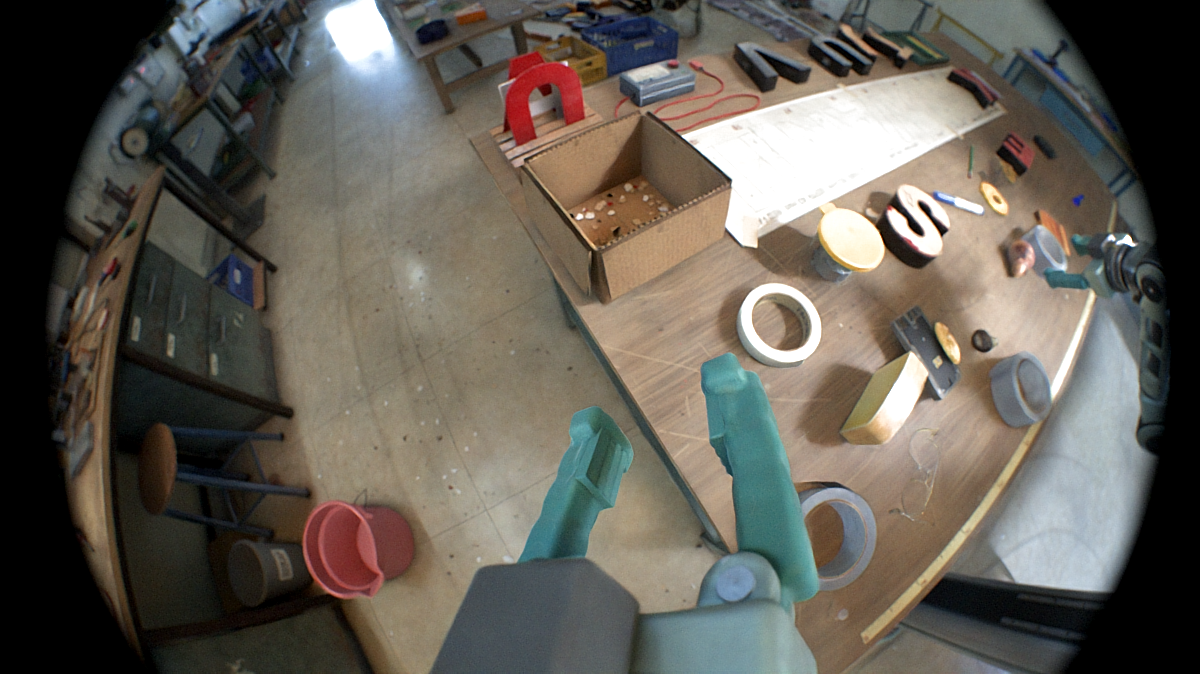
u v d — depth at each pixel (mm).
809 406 415
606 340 459
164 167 804
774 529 81
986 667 736
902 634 872
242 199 1877
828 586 303
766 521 84
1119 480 860
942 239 492
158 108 935
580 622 52
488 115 1843
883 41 695
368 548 1088
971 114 633
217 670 415
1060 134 658
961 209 516
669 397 430
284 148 2029
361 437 1241
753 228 501
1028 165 522
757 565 73
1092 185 568
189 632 406
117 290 556
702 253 496
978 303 447
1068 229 500
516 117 493
